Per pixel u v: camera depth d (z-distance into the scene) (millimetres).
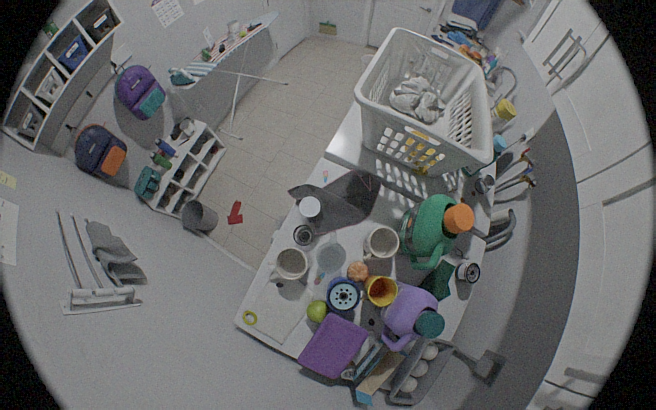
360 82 446
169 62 944
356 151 689
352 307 458
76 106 391
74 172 477
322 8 1878
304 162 1758
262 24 1191
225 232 1588
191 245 1113
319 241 605
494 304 498
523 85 608
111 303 242
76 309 127
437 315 291
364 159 680
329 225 617
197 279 742
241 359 414
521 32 473
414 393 405
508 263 526
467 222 323
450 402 360
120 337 191
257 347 519
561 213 323
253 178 1722
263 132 1859
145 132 1088
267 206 1649
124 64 598
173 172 1235
